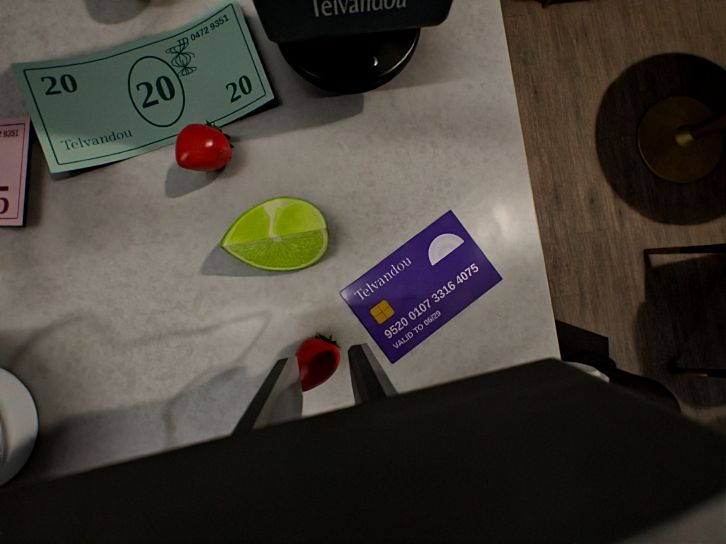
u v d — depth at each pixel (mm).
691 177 940
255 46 134
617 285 928
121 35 131
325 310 132
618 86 949
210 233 130
